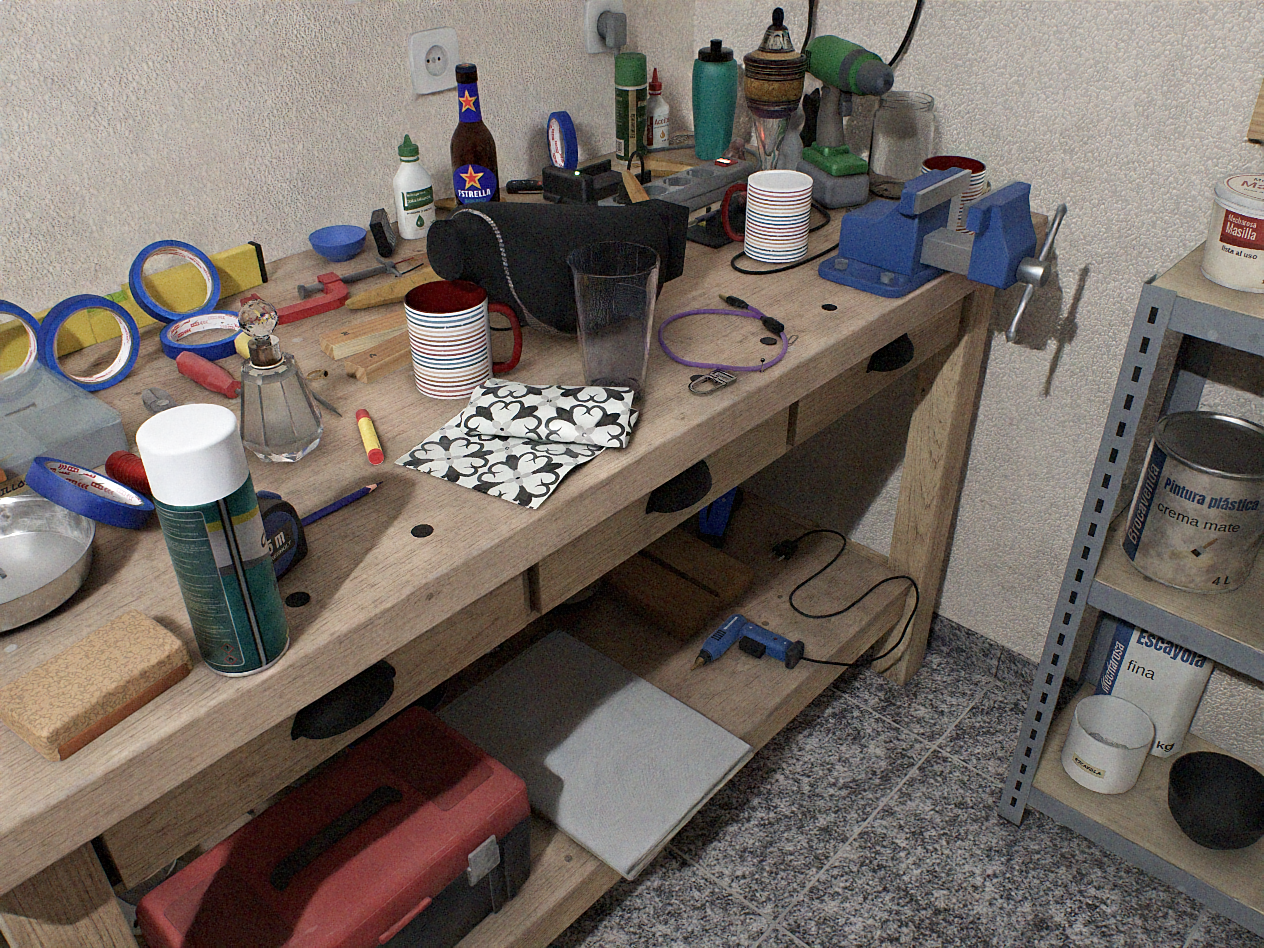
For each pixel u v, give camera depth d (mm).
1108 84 1419
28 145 1136
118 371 1101
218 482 659
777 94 1440
